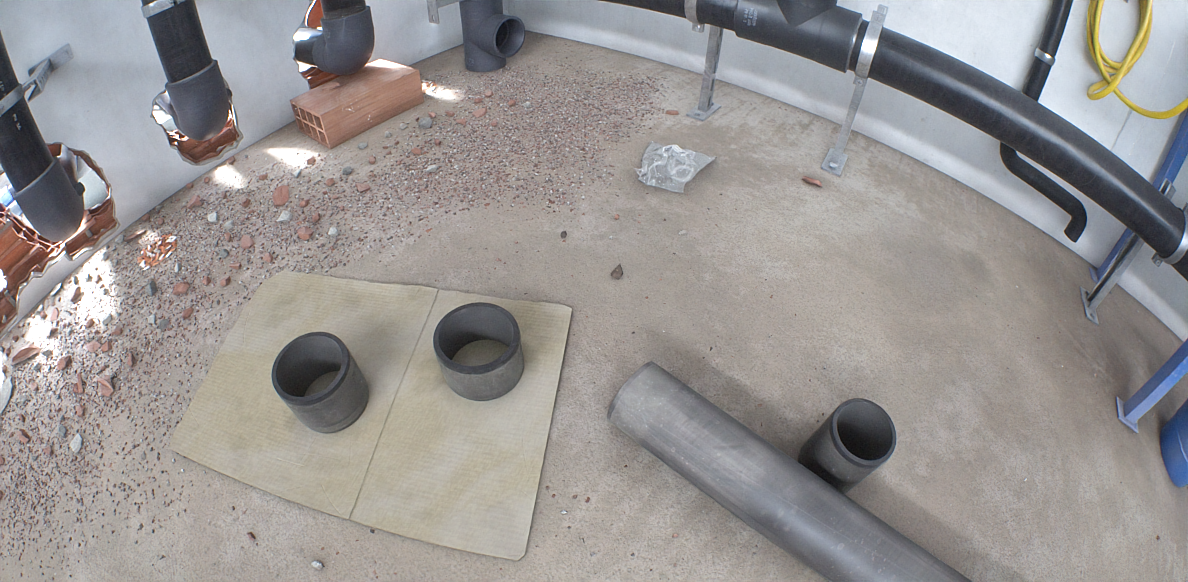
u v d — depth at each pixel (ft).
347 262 2.601
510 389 2.015
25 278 2.229
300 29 3.811
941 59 2.035
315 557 1.487
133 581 1.237
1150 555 0.901
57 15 1.661
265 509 1.597
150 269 2.585
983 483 1.569
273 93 3.648
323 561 1.480
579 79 4.320
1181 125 1.282
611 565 1.525
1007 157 2.721
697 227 2.797
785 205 2.971
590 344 2.216
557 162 3.271
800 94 3.983
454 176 3.174
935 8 2.663
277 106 3.748
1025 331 2.173
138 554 1.332
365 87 3.588
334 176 3.233
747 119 3.822
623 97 4.026
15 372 1.864
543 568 1.519
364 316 2.310
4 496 1.260
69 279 2.525
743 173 3.219
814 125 3.831
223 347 2.139
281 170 3.341
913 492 1.608
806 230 2.796
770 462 1.493
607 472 1.784
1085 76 1.973
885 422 1.538
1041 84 2.195
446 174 3.193
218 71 2.549
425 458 1.801
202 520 1.514
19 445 1.518
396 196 3.014
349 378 1.795
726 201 2.983
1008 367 2.002
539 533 1.613
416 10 4.434
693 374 2.094
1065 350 2.036
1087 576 1.047
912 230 2.833
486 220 2.840
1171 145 1.505
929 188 3.230
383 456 1.798
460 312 2.035
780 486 1.432
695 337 2.237
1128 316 2.184
